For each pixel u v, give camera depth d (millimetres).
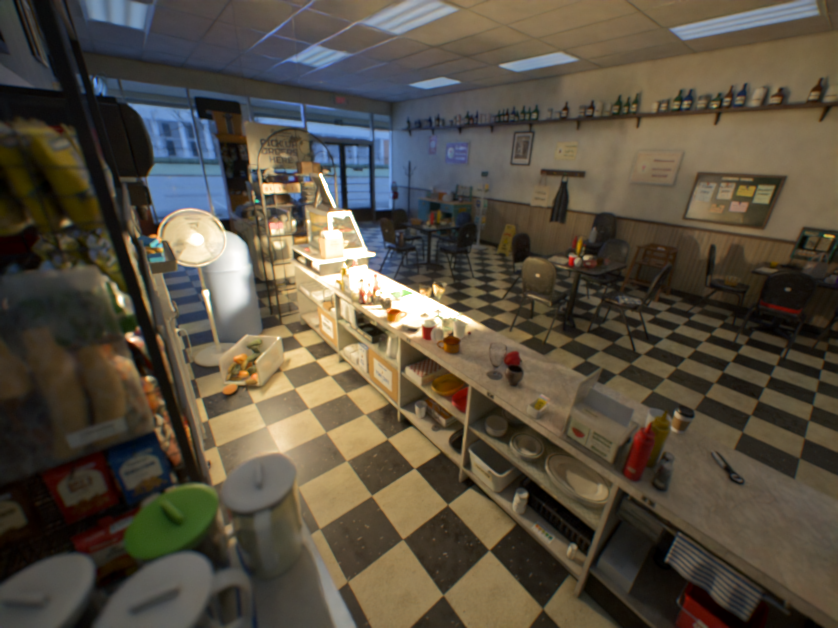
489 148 7276
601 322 4222
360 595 1482
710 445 1355
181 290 4600
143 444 808
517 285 5381
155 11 3924
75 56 1211
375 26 4070
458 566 1605
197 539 657
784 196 4124
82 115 592
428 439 2324
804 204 4015
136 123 1592
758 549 986
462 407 1903
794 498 1147
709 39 3994
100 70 5917
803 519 1078
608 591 1431
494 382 1683
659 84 4812
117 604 540
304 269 3258
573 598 1506
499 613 1444
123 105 1546
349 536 1711
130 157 1616
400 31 4192
